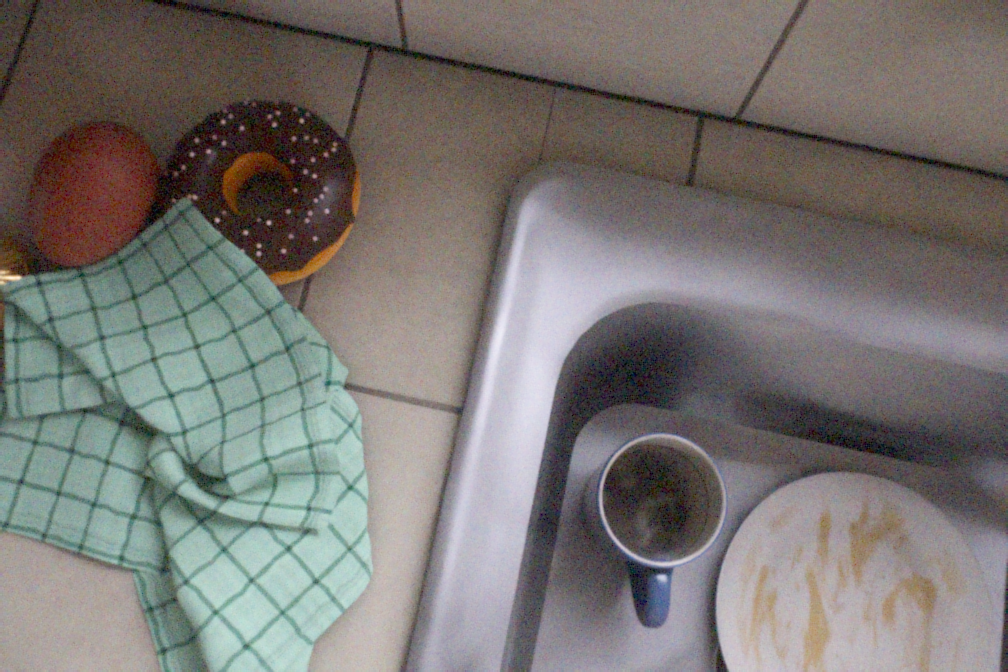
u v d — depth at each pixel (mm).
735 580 590
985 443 594
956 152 497
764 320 484
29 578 441
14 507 448
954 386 507
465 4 460
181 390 447
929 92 449
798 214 487
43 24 514
